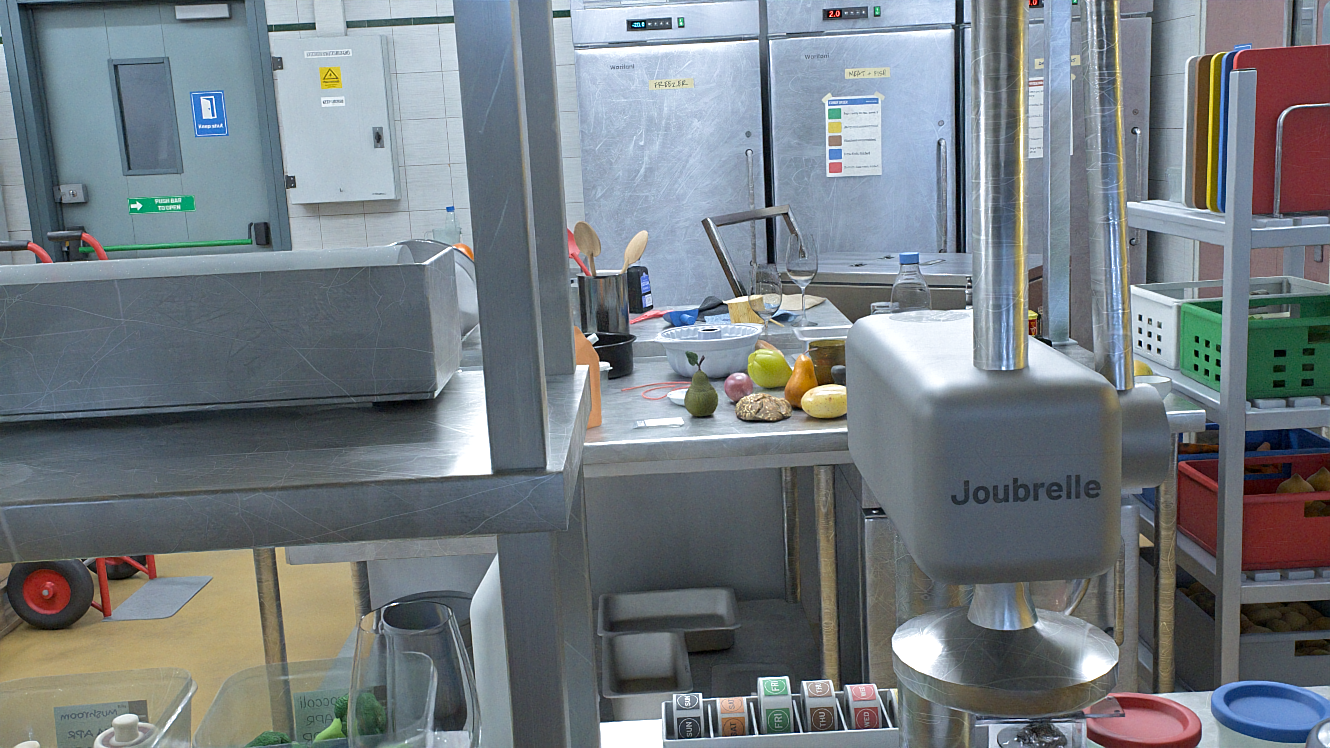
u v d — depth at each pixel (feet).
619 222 16.518
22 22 18.821
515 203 1.835
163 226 19.669
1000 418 1.371
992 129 1.386
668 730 3.681
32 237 19.302
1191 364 8.926
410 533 1.896
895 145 16.387
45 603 13.164
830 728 3.494
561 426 2.161
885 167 16.436
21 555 1.894
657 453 7.892
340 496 1.884
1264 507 8.370
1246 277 7.907
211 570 14.759
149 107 25.082
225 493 1.882
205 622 13.160
